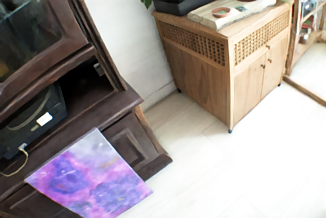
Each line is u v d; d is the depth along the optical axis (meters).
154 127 1.400
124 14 1.051
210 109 1.252
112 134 0.802
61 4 0.503
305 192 0.792
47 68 0.582
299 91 1.260
